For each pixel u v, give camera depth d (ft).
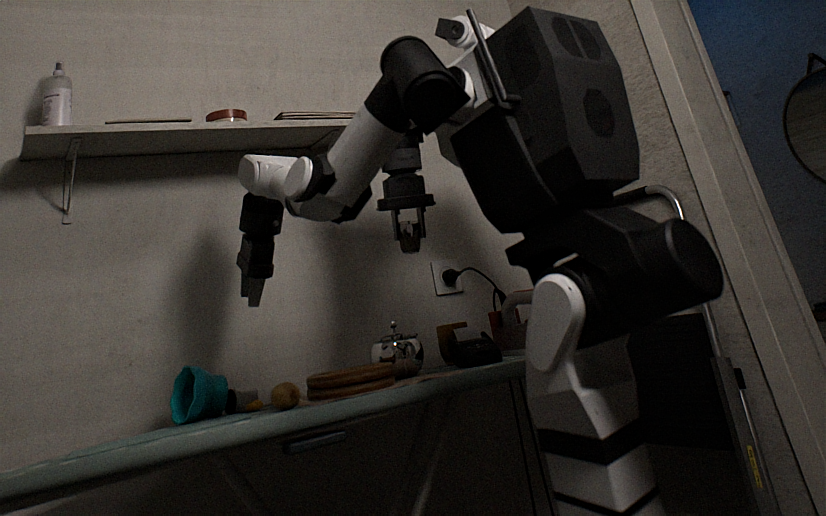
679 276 3.170
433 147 6.784
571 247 3.566
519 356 5.200
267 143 5.822
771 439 5.201
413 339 5.069
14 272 4.840
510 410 5.969
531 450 5.901
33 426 4.537
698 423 5.364
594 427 3.369
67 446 4.567
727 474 5.485
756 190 5.823
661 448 6.000
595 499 3.340
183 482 4.751
